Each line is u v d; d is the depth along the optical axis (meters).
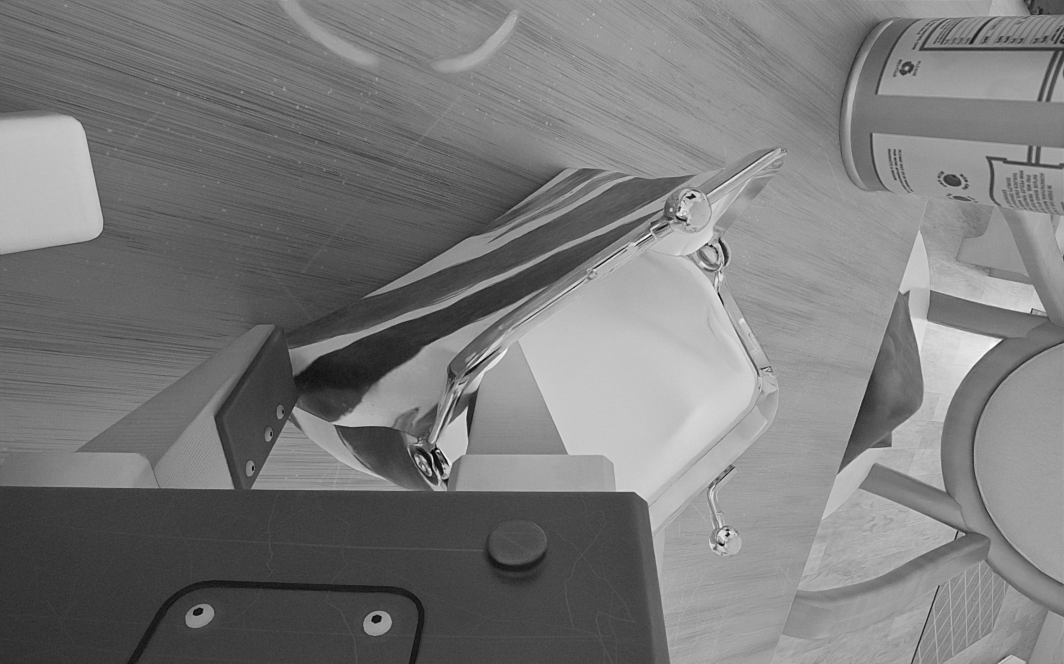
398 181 0.185
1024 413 0.994
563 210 0.186
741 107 0.261
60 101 0.137
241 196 0.162
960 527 1.033
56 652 0.066
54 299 0.145
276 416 0.150
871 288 0.360
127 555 0.076
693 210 0.108
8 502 0.083
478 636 0.066
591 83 0.216
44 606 0.070
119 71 0.141
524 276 0.145
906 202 0.360
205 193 0.157
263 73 0.158
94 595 0.071
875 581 0.853
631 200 0.164
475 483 0.096
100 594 0.071
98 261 0.148
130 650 0.066
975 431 1.040
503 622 0.067
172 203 0.154
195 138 0.153
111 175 0.145
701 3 0.235
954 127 0.270
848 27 0.290
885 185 0.312
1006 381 1.019
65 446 0.153
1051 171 0.252
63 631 0.068
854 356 0.367
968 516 1.030
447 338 0.130
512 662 0.063
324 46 0.165
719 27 0.244
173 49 0.146
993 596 3.776
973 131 0.266
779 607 0.391
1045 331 1.004
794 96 0.280
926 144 0.281
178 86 0.149
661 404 0.177
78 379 0.151
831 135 0.302
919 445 2.534
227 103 0.155
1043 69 0.248
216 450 0.128
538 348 0.191
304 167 0.169
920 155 0.285
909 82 0.281
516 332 0.109
